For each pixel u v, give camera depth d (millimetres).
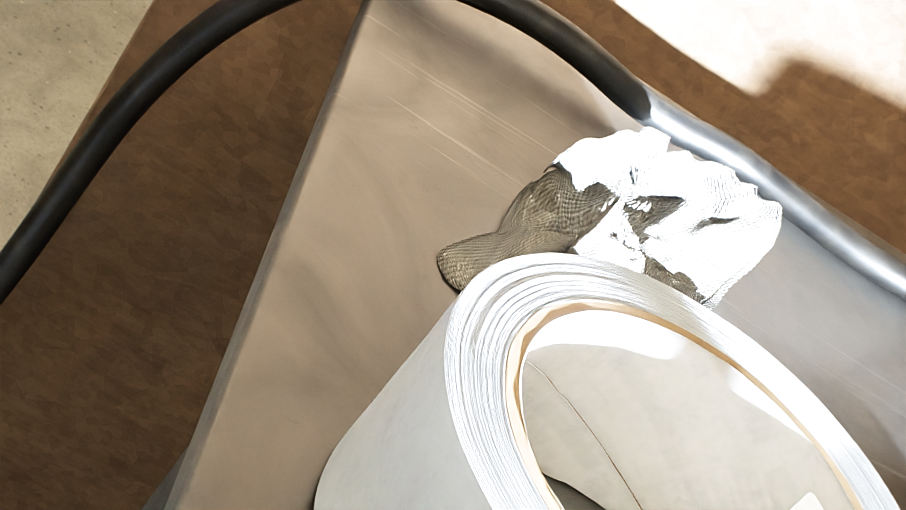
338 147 398
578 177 432
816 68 559
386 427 292
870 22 547
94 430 684
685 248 447
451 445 271
